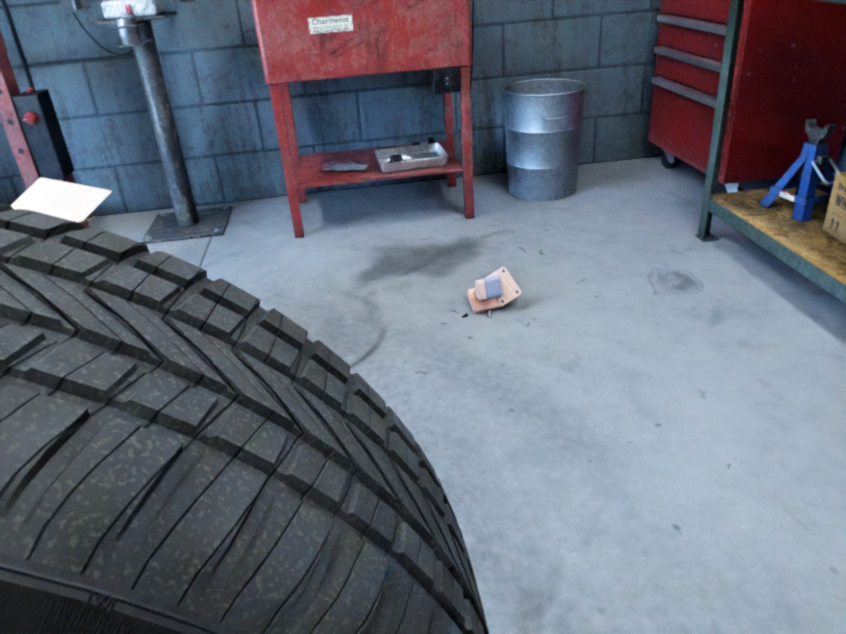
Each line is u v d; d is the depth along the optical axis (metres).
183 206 2.820
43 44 2.729
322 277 2.348
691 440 1.478
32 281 0.252
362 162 2.813
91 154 2.961
